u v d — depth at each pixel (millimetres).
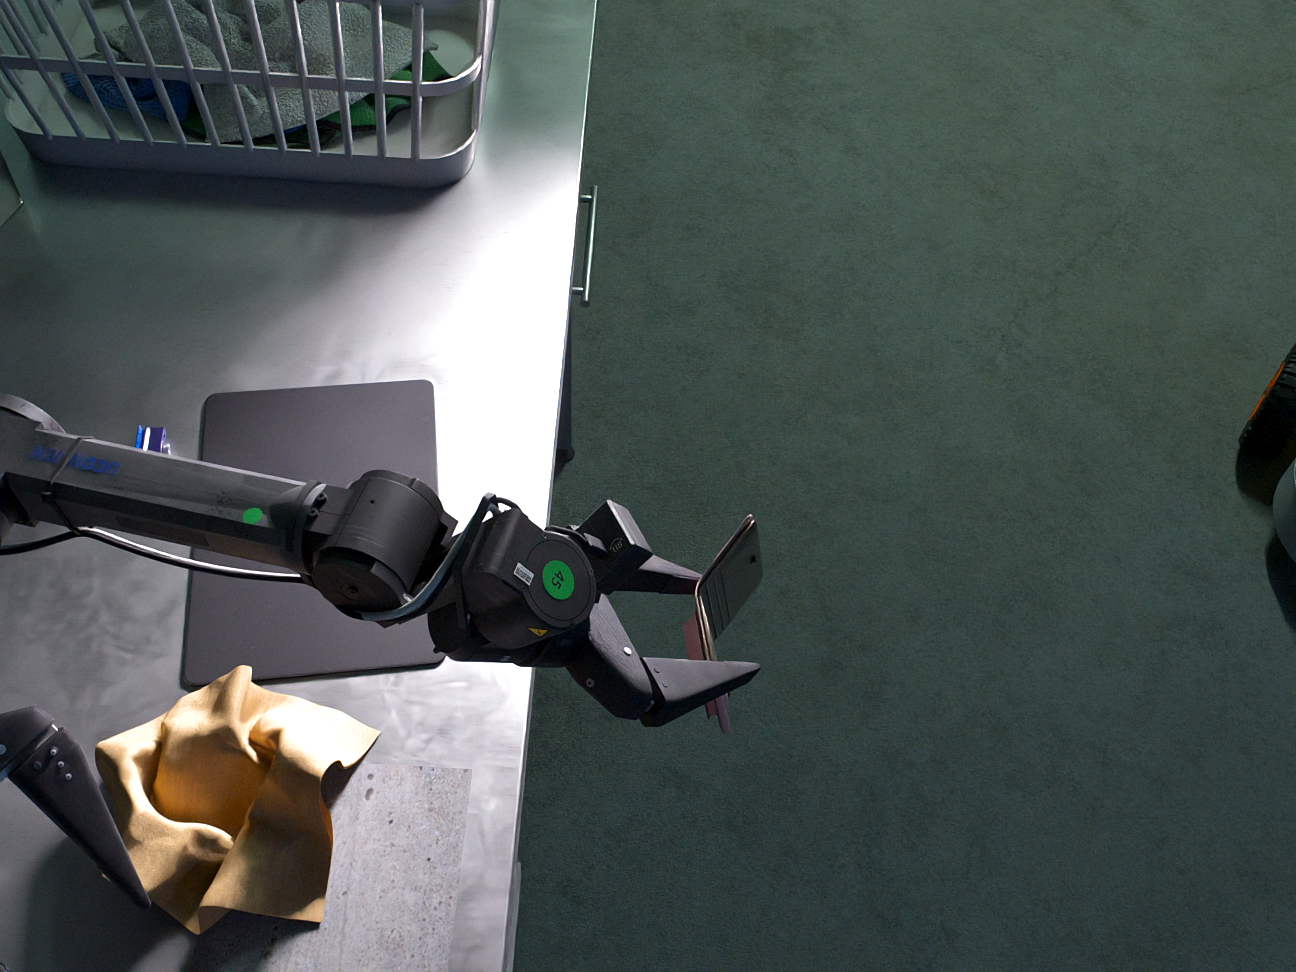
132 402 1225
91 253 1333
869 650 2134
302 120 1410
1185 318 2624
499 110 1503
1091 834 1970
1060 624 2185
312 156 1382
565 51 1575
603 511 837
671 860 1908
